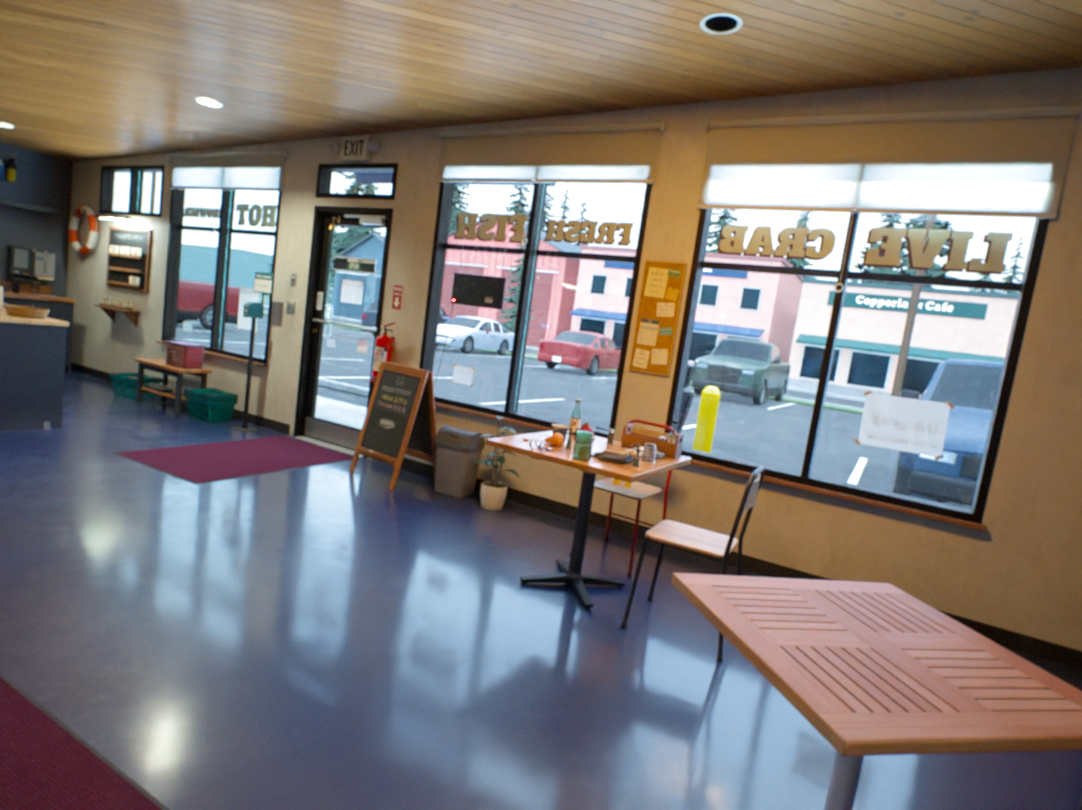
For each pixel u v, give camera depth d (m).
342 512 4.038
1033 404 3.250
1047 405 3.222
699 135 4.041
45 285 7.823
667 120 4.140
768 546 3.918
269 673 2.230
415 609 2.860
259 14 3.456
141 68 4.444
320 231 5.824
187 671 2.176
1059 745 1.121
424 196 5.151
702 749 2.140
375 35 3.563
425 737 2.007
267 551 3.272
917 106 3.455
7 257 7.438
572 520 4.553
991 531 3.356
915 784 2.111
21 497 3.543
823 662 1.279
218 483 4.278
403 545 3.617
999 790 2.140
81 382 7.276
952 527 3.441
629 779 1.944
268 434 5.949
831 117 3.611
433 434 4.918
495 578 3.331
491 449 4.911
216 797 1.659
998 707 1.195
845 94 3.625
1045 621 3.256
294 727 1.969
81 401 6.260
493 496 4.495
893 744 1.038
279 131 5.626
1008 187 3.255
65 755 1.722
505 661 2.525
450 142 4.988
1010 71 3.230
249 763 1.794
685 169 4.093
